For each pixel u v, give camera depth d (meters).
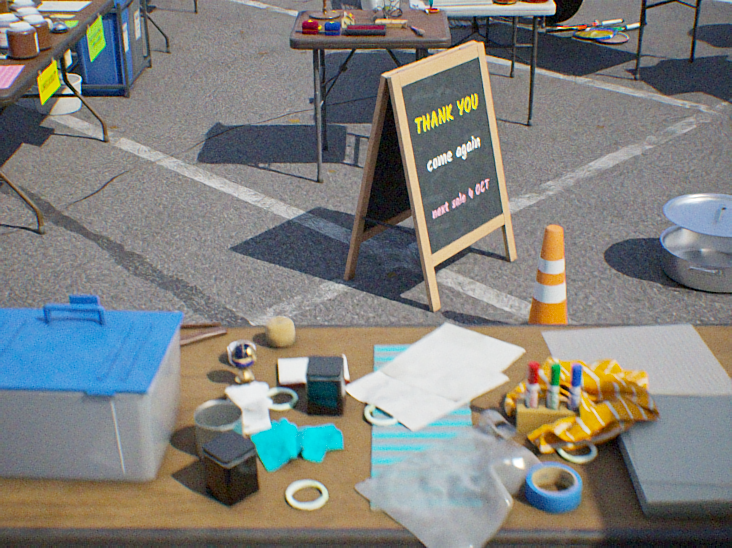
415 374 2.341
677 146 5.753
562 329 2.518
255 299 4.252
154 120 6.273
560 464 2.052
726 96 6.529
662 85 6.752
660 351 2.422
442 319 4.084
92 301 2.165
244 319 4.106
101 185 5.367
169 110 6.439
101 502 1.970
